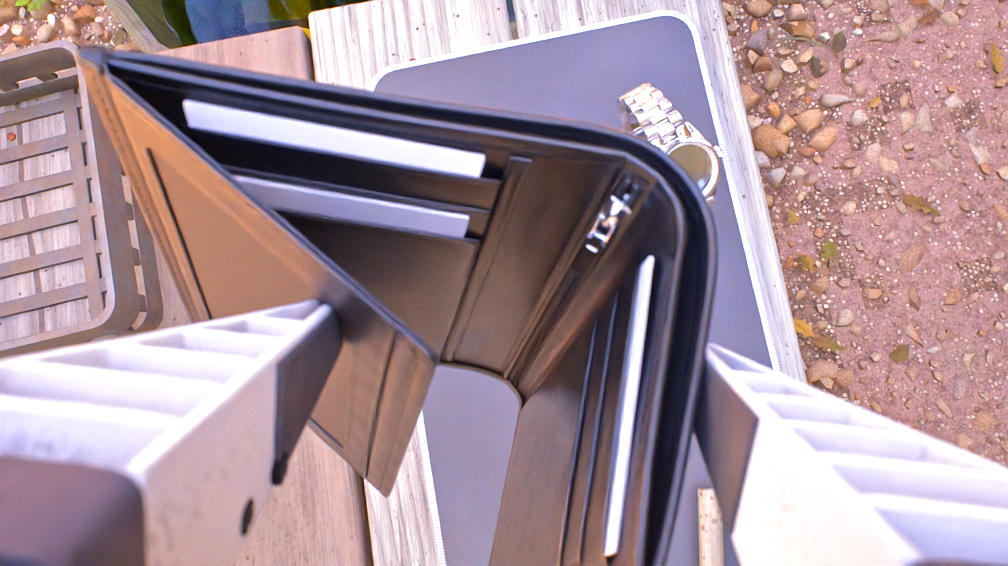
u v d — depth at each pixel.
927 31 1.237
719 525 0.403
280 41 0.487
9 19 1.376
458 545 0.423
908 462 0.092
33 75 0.464
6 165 0.486
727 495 0.111
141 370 0.099
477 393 0.436
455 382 0.438
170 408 0.089
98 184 0.425
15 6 1.375
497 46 0.471
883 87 1.227
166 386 0.088
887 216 1.192
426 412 0.437
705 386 0.129
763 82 1.257
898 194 1.197
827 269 1.189
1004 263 1.167
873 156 1.204
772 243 0.443
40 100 0.492
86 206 0.474
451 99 0.467
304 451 0.442
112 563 0.061
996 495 0.091
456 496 0.428
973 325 1.155
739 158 0.452
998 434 1.126
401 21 0.483
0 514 0.058
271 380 0.102
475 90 0.467
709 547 0.401
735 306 0.434
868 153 1.206
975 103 1.211
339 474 0.438
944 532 0.079
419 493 0.433
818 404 0.112
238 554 0.096
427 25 0.481
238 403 0.089
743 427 0.108
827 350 1.169
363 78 0.478
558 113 0.461
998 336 1.149
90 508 0.061
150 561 0.069
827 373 1.153
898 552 0.068
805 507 0.087
